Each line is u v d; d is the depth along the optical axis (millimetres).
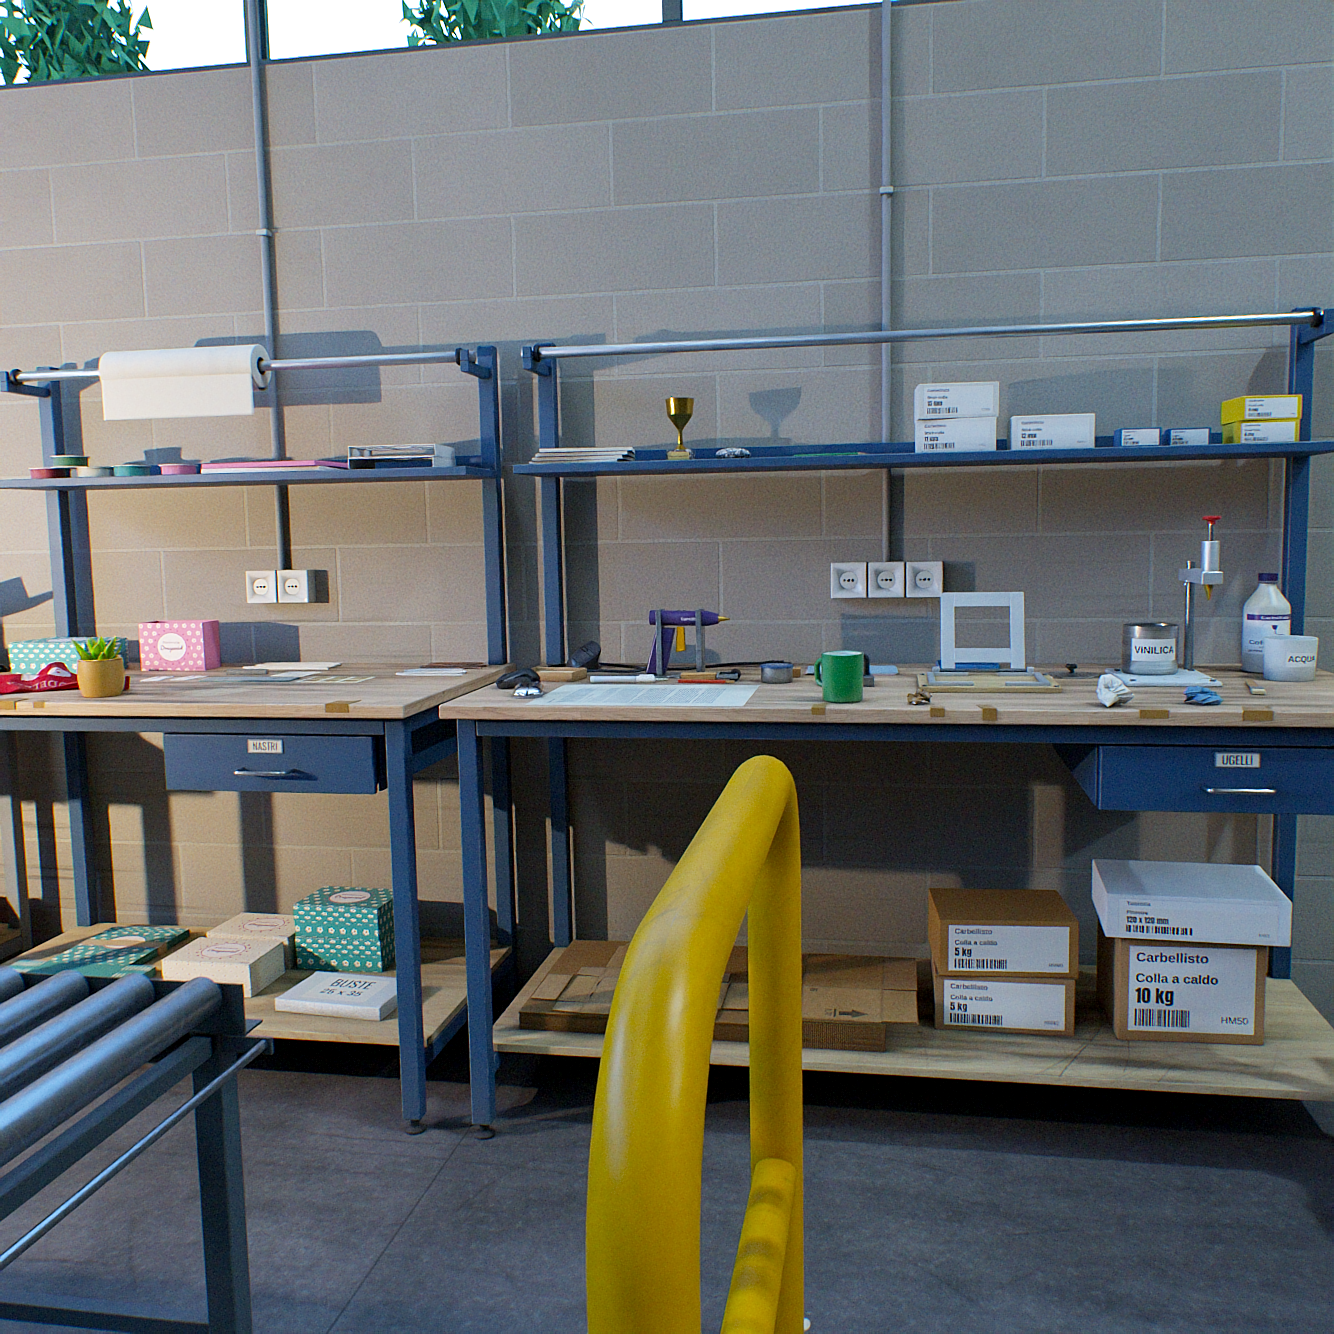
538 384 2936
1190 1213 2166
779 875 1332
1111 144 2717
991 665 2688
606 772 3085
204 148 3093
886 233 2801
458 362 2825
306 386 3115
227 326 3135
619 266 2940
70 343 3218
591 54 2897
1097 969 2669
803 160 2838
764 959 1347
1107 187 2728
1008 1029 2513
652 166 2901
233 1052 1541
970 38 2745
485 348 2949
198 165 3101
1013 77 2738
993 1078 2337
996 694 2346
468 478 2950
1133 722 2123
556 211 2953
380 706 2370
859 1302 1936
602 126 2911
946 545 2876
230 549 3201
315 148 3042
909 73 2776
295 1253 2097
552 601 2989
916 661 2918
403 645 3145
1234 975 2423
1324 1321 1869
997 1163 2348
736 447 2903
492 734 2378
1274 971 2782
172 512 3219
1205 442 2553
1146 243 2727
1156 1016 2454
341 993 2721
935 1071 2356
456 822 3172
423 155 2996
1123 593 2817
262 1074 2797
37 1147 2480
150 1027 1346
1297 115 2645
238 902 3311
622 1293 612
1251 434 2528
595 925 3135
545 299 2981
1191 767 2157
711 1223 2164
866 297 2846
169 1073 1417
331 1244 2122
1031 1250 2065
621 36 2880
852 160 2819
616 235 2933
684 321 2927
